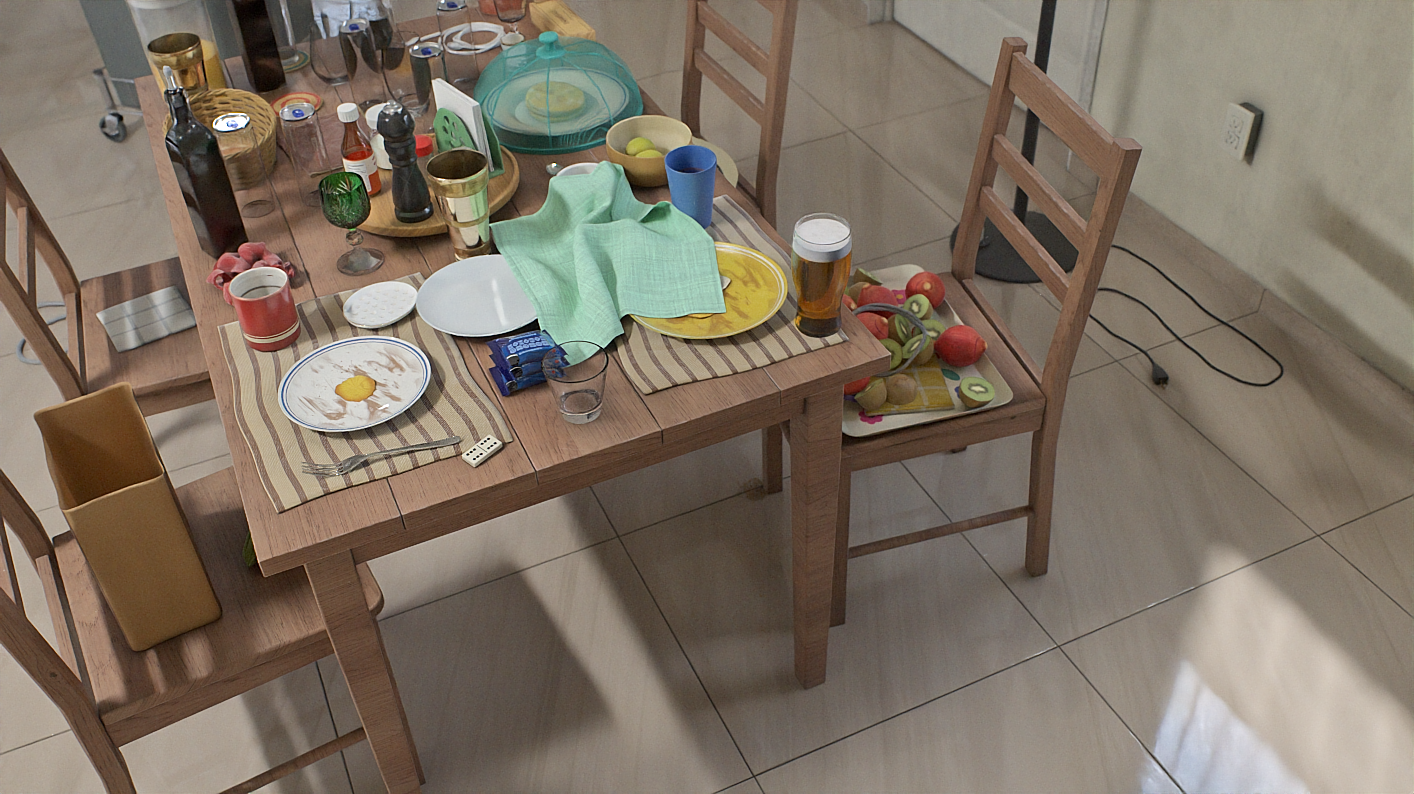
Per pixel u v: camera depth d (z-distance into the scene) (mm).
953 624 2339
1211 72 2941
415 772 1915
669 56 4166
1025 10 3646
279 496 1568
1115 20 3185
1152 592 2380
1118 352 2922
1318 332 2866
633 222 1930
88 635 1803
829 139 3716
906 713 2195
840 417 1846
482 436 1640
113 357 2293
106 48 3639
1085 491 2587
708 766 2129
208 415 2864
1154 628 2316
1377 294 2695
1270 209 2900
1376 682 2210
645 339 1783
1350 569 2406
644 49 4212
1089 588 2393
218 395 1727
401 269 1942
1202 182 3074
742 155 3662
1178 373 2858
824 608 2113
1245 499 2554
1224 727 2151
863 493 2604
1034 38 3651
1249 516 2518
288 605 1834
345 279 1927
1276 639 2287
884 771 2109
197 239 2026
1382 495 2549
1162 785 2072
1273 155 2844
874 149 3662
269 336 1773
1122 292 3086
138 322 2362
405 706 2242
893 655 2290
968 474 2636
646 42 4252
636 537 2532
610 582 2445
